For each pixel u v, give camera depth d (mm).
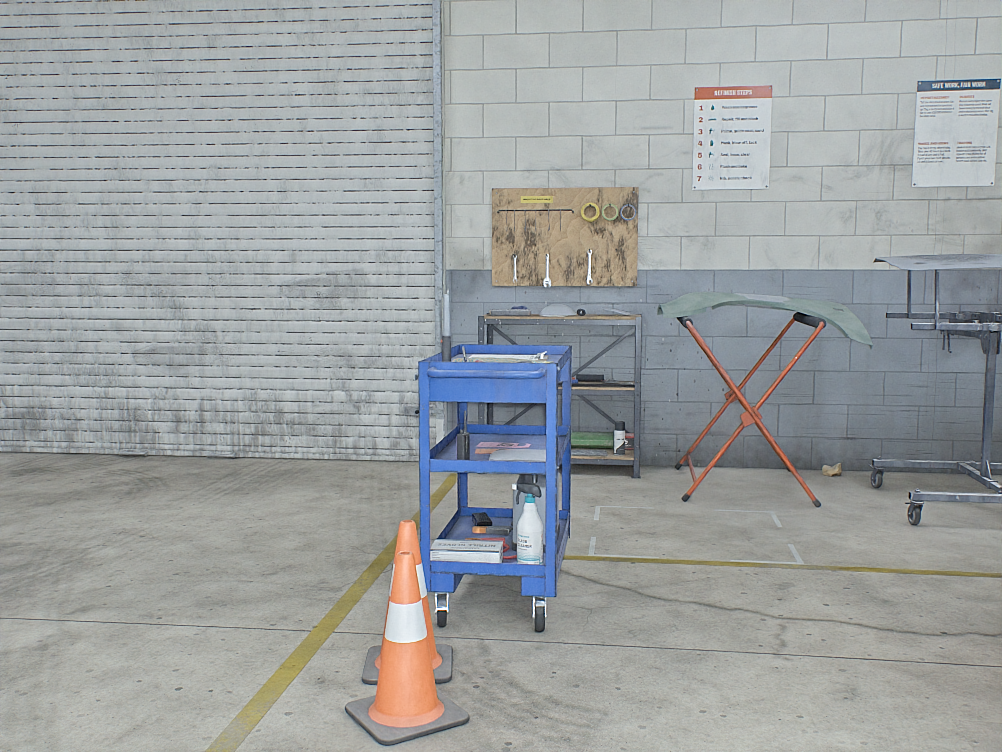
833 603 3634
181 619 3464
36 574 3979
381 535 4540
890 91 5743
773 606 3598
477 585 3826
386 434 6273
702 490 5466
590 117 5972
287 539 4475
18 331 6524
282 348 6307
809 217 5875
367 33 6058
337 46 6090
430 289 6153
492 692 2865
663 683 2930
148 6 6219
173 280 6358
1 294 6522
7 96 6393
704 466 6115
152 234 6351
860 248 5858
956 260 4892
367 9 6049
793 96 5812
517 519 3566
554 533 3273
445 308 3291
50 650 3192
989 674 3013
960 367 5861
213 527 4684
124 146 6324
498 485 5584
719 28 5823
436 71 5945
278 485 5584
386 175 6128
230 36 6168
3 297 6521
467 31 6009
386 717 2637
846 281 5888
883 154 5785
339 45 6090
